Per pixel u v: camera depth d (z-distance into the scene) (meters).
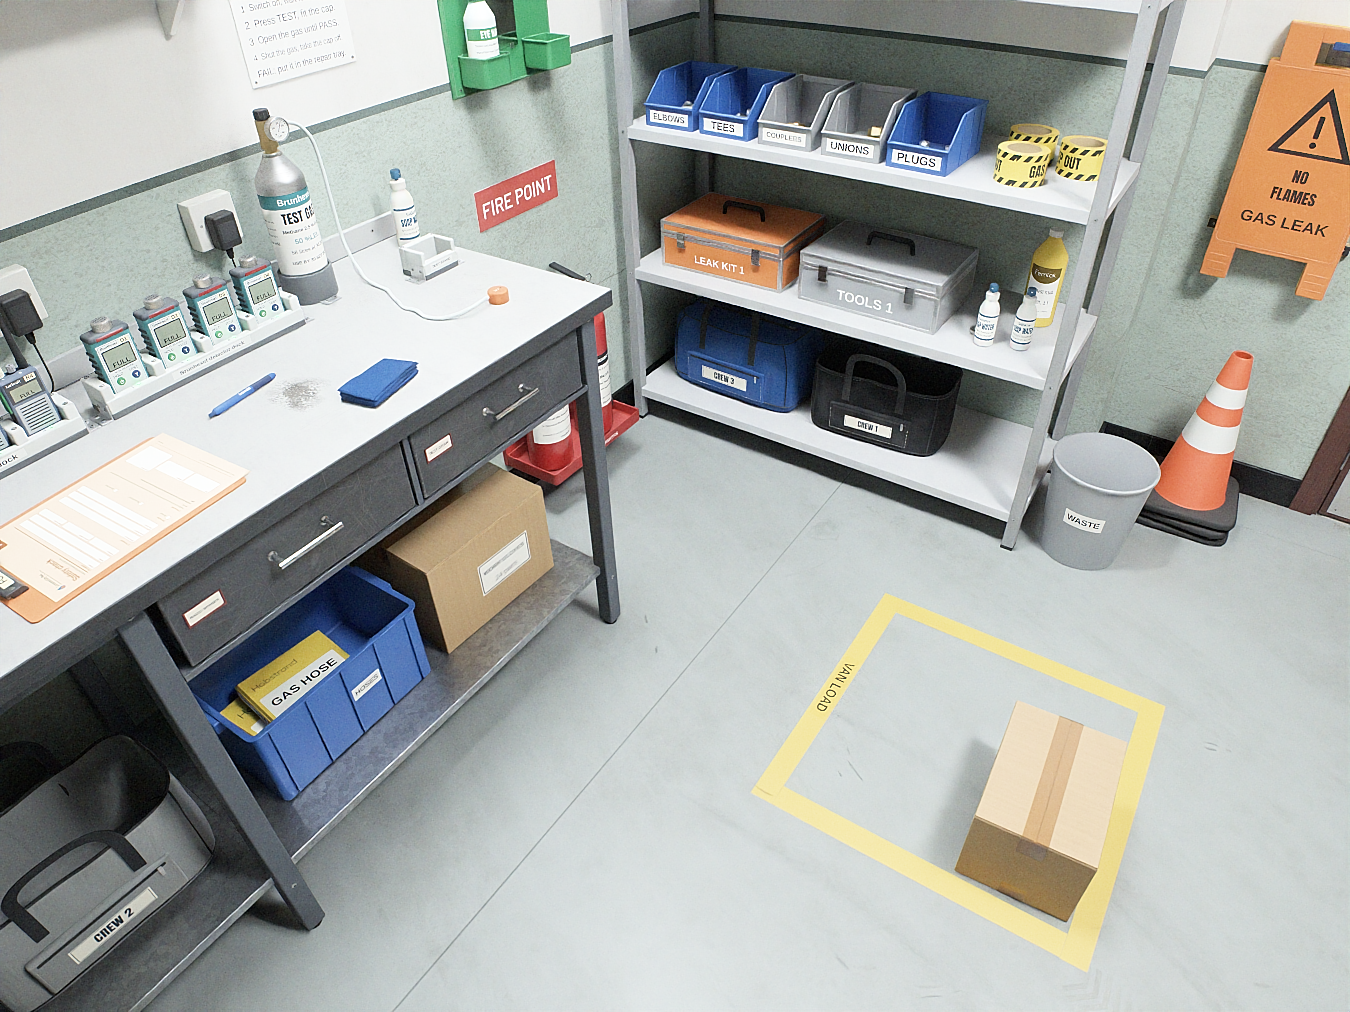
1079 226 2.257
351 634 1.910
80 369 1.429
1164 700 1.963
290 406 1.346
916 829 1.733
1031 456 2.185
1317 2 1.854
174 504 1.151
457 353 1.465
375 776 1.628
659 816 1.771
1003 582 2.281
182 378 1.400
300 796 1.595
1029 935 1.555
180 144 1.457
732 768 1.857
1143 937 1.542
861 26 2.293
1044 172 1.909
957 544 2.403
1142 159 2.047
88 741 1.680
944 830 1.729
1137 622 2.156
